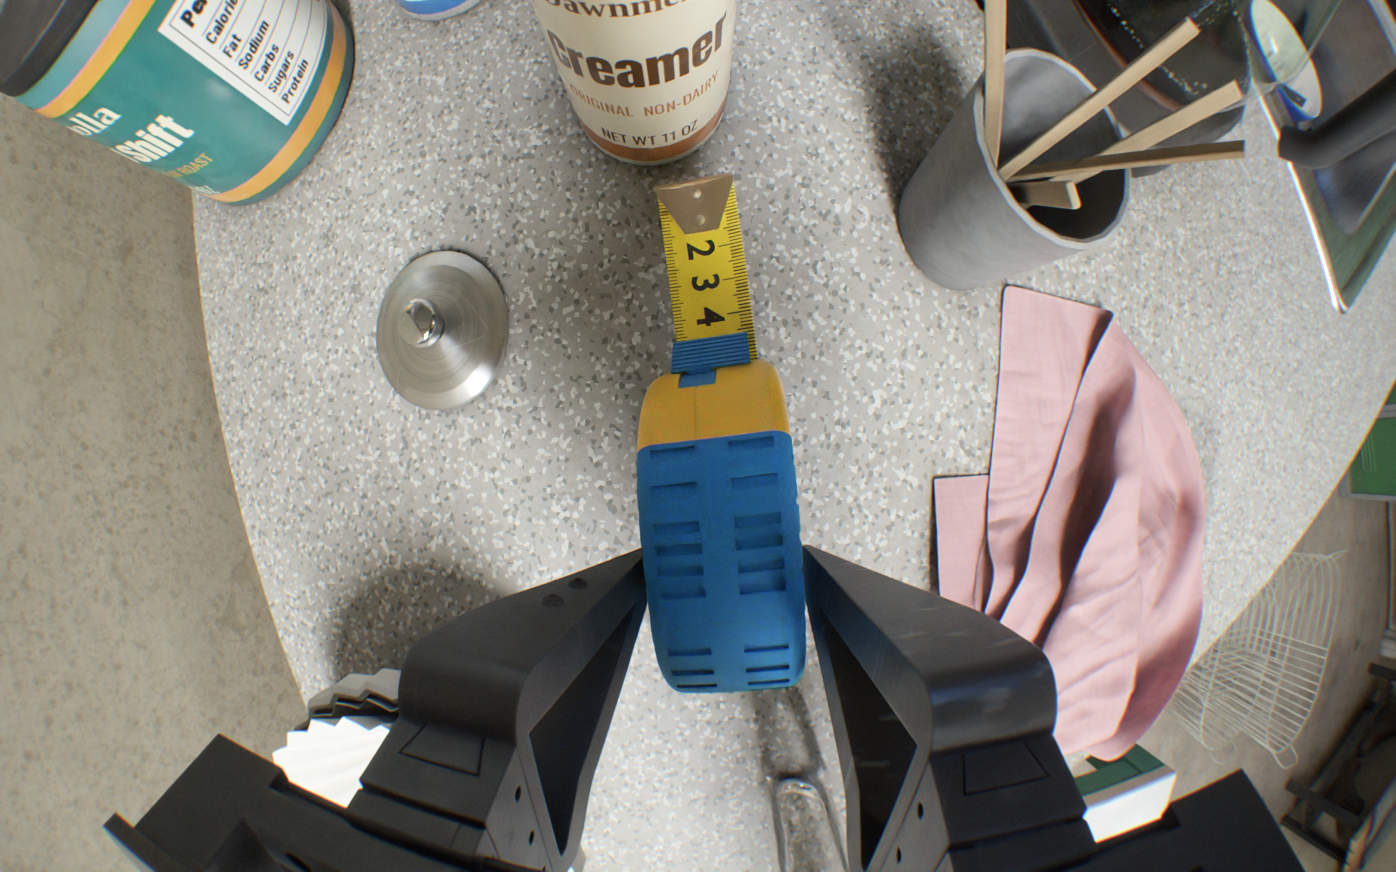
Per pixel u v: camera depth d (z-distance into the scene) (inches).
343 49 10.06
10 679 4.59
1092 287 7.76
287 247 10.25
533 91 9.81
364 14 10.82
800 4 9.28
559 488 8.79
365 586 9.07
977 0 8.76
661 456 4.38
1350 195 7.24
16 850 3.01
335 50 9.76
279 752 5.78
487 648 2.81
